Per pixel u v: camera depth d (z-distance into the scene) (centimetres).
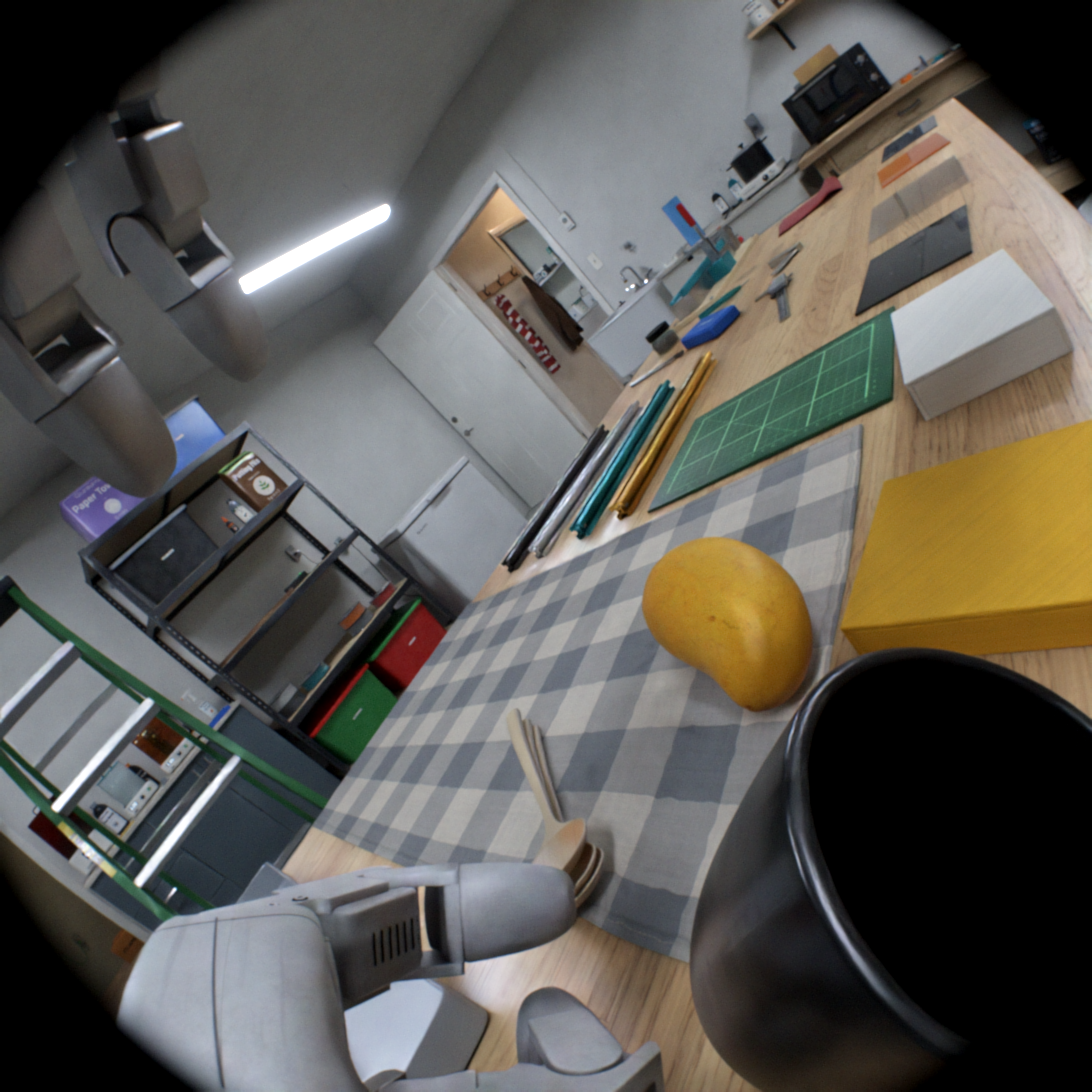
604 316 621.0
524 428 489.3
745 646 24.1
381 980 11.8
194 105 174.3
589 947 23.2
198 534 305.9
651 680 34.7
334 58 214.0
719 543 28.5
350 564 415.5
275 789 290.5
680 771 27.3
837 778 13.8
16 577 282.6
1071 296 30.3
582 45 286.8
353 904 12.2
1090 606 16.0
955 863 13.0
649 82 287.9
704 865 22.4
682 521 48.3
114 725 296.2
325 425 434.1
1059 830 10.4
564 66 298.6
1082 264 31.4
